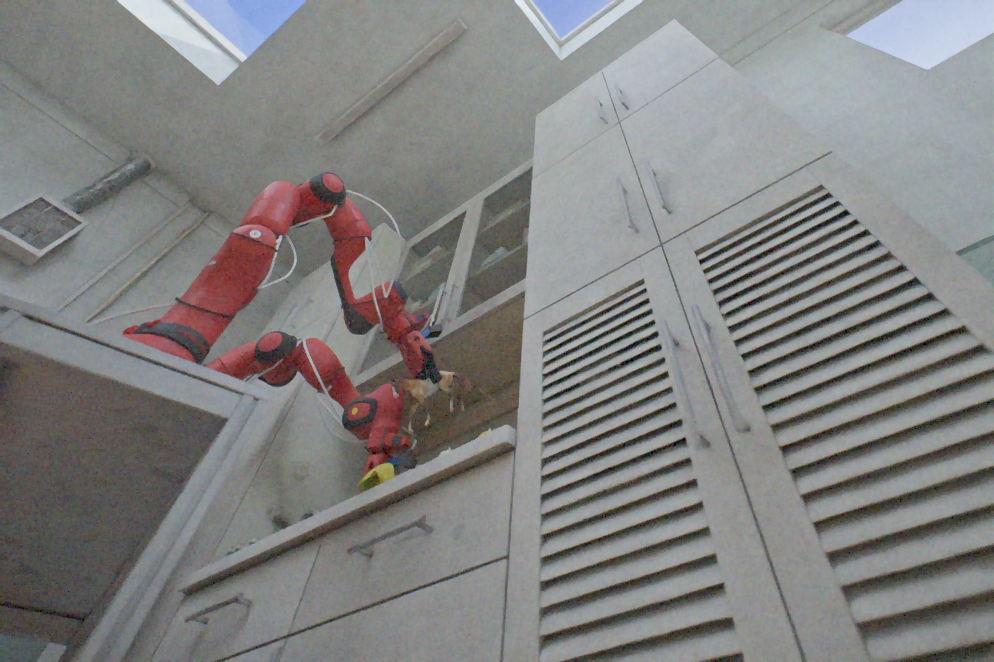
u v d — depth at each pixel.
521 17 2.339
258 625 0.872
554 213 1.333
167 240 2.636
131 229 2.516
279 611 0.865
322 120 2.603
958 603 0.399
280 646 0.803
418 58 2.384
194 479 0.577
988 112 1.298
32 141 2.367
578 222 1.215
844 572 0.448
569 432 0.895
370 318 1.268
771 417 0.589
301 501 1.395
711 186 0.987
